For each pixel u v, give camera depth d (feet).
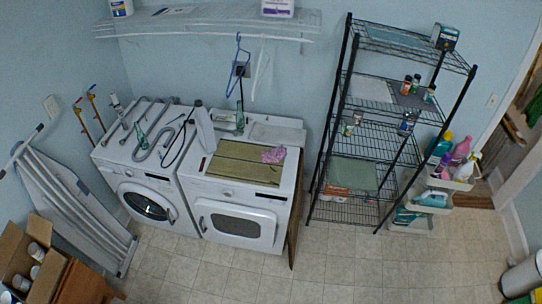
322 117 5.545
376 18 3.795
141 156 4.344
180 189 4.566
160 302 4.917
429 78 4.311
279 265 5.761
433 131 5.150
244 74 5.109
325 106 5.326
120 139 4.623
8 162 2.532
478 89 4.126
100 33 4.294
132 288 5.055
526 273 3.912
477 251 5.684
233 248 6.034
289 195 3.976
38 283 2.390
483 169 7.994
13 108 2.641
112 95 4.953
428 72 4.231
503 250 5.560
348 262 5.800
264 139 4.679
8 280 2.299
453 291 4.970
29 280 2.705
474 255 5.610
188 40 4.744
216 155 4.401
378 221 6.607
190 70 5.260
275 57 4.738
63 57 3.497
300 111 5.544
